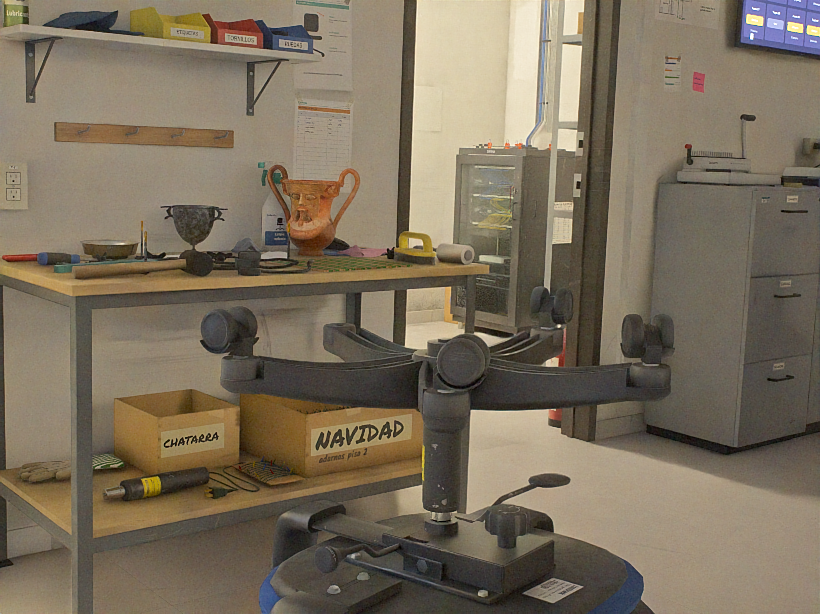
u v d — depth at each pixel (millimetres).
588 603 1308
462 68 7157
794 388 4292
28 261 2666
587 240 4203
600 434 4311
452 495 1400
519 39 7304
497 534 1343
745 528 3304
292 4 3197
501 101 7411
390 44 3438
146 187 2983
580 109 4192
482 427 4439
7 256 2674
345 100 3358
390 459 2987
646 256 4364
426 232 7142
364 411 2909
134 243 2859
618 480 3760
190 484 2681
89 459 2349
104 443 3000
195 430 2821
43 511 2525
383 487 2885
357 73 3373
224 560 2901
